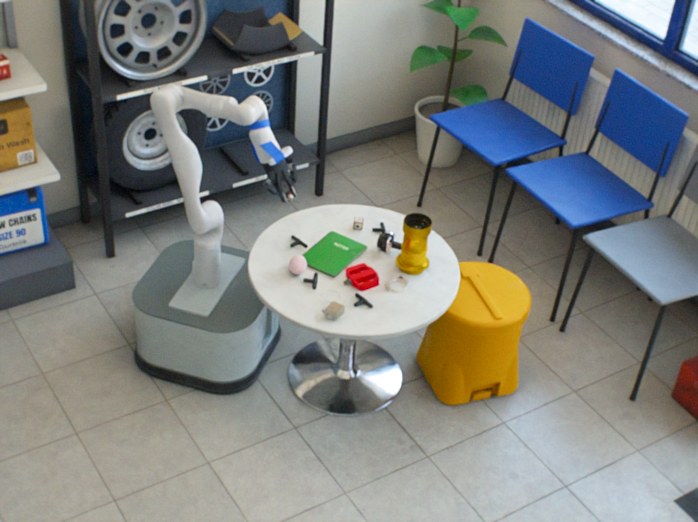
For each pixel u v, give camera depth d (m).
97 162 4.347
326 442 3.753
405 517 3.517
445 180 5.113
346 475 3.641
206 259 3.803
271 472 3.631
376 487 3.608
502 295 3.819
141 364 3.963
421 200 4.900
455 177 5.139
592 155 4.642
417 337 4.217
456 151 5.151
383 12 4.944
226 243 4.617
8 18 3.946
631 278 3.834
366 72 5.089
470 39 5.284
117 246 4.553
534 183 4.273
